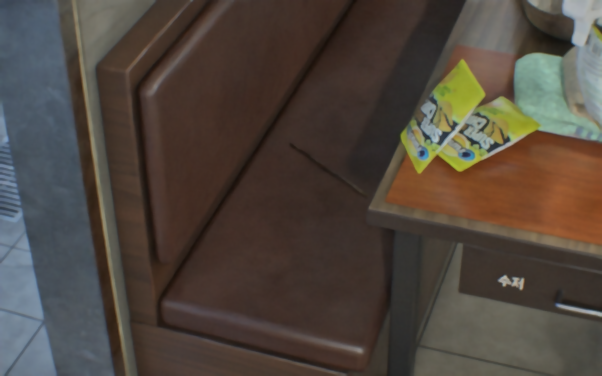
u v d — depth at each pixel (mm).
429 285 2535
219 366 1991
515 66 1930
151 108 1716
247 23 2012
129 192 1818
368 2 2766
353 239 2072
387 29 2663
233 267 2013
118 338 1969
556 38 2103
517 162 1794
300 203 2154
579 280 1669
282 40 2217
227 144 2038
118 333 1965
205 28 1842
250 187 2193
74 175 1726
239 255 2038
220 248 2053
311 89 2462
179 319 1956
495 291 1732
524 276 1697
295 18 2267
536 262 1675
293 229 2095
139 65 1711
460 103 1728
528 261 1679
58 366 2025
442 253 2627
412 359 1938
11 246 2749
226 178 2068
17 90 1663
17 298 2604
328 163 2253
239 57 2008
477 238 1676
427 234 1702
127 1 1749
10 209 2865
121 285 1940
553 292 1697
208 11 1875
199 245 2061
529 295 1716
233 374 1991
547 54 2058
